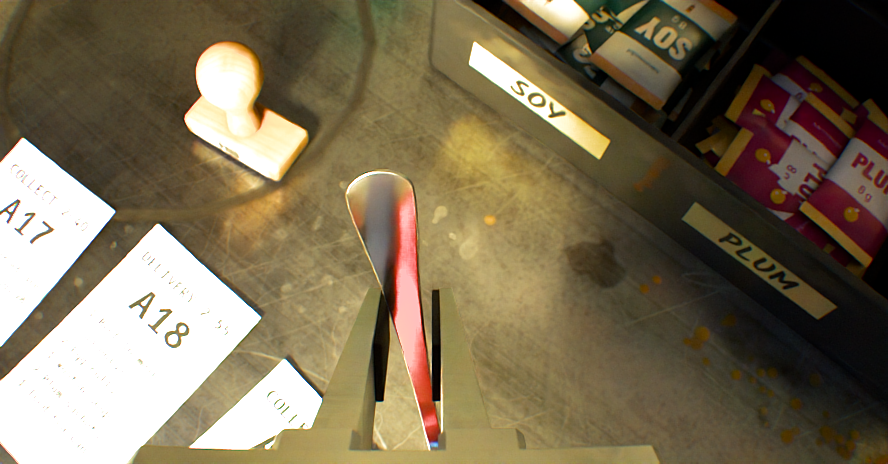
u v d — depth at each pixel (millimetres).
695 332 394
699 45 413
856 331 356
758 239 358
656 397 379
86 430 347
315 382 368
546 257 403
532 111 406
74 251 380
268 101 426
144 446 116
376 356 180
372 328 184
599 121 374
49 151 403
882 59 416
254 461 114
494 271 398
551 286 397
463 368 165
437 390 184
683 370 385
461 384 158
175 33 439
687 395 380
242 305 375
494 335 384
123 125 413
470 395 154
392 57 444
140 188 399
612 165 394
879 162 393
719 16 425
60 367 358
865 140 399
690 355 388
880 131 404
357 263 393
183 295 377
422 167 418
